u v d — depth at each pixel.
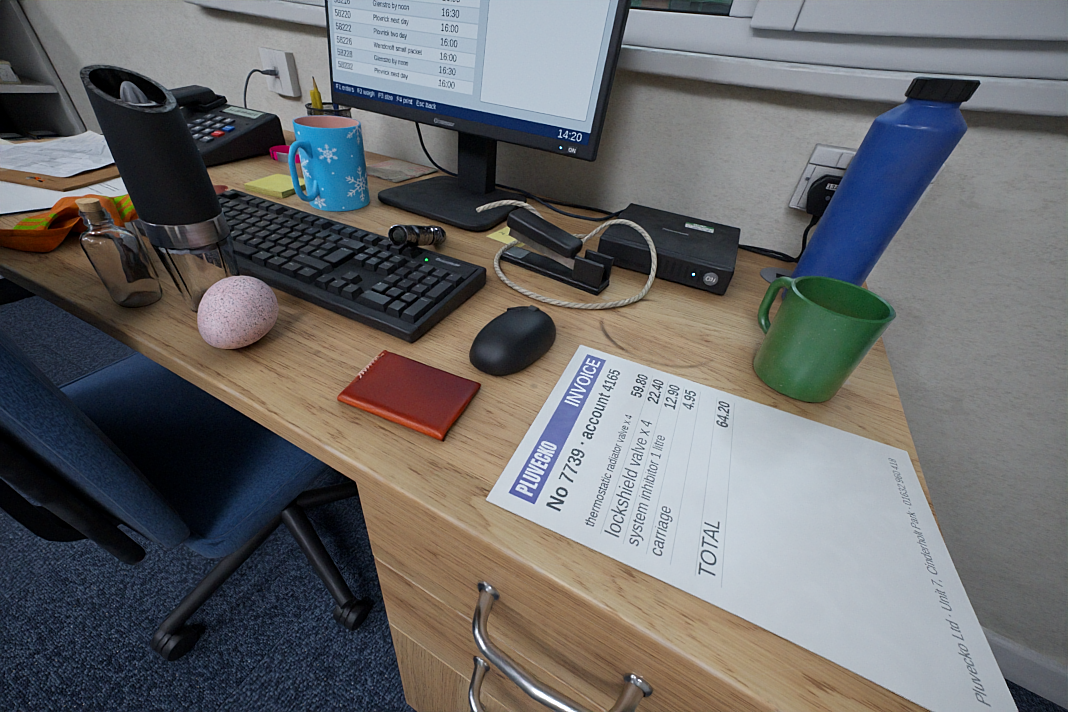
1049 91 0.499
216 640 0.836
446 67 0.627
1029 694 0.899
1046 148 0.543
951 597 0.273
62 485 0.398
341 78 0.725
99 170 0.714
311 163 0.646
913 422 0.761
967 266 0.626
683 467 0.335
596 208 0.796
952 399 0.717
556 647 0.352
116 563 0.933
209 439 0.635
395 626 0.550
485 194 0.777
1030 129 0.541
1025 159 0.554
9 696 0.763
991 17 0.573
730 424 0.378
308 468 0.632
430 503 0.293
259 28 1.010
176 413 0.669
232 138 0.823
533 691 0.302
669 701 0.307
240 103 1.163
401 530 0.384
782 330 0.400
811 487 0.330
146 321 0.423
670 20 0.735
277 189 0.718
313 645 0.840
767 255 0.698
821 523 0.306
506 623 0.376
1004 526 0.780
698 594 0.259
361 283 0.489
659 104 0.704
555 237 0.542
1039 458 0.705
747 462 0.345
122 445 0.618
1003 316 0.636
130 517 0.453
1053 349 0.631
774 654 0.238
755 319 0.532
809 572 0.276
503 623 0.380
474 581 0.364
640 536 0.286
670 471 0.331
